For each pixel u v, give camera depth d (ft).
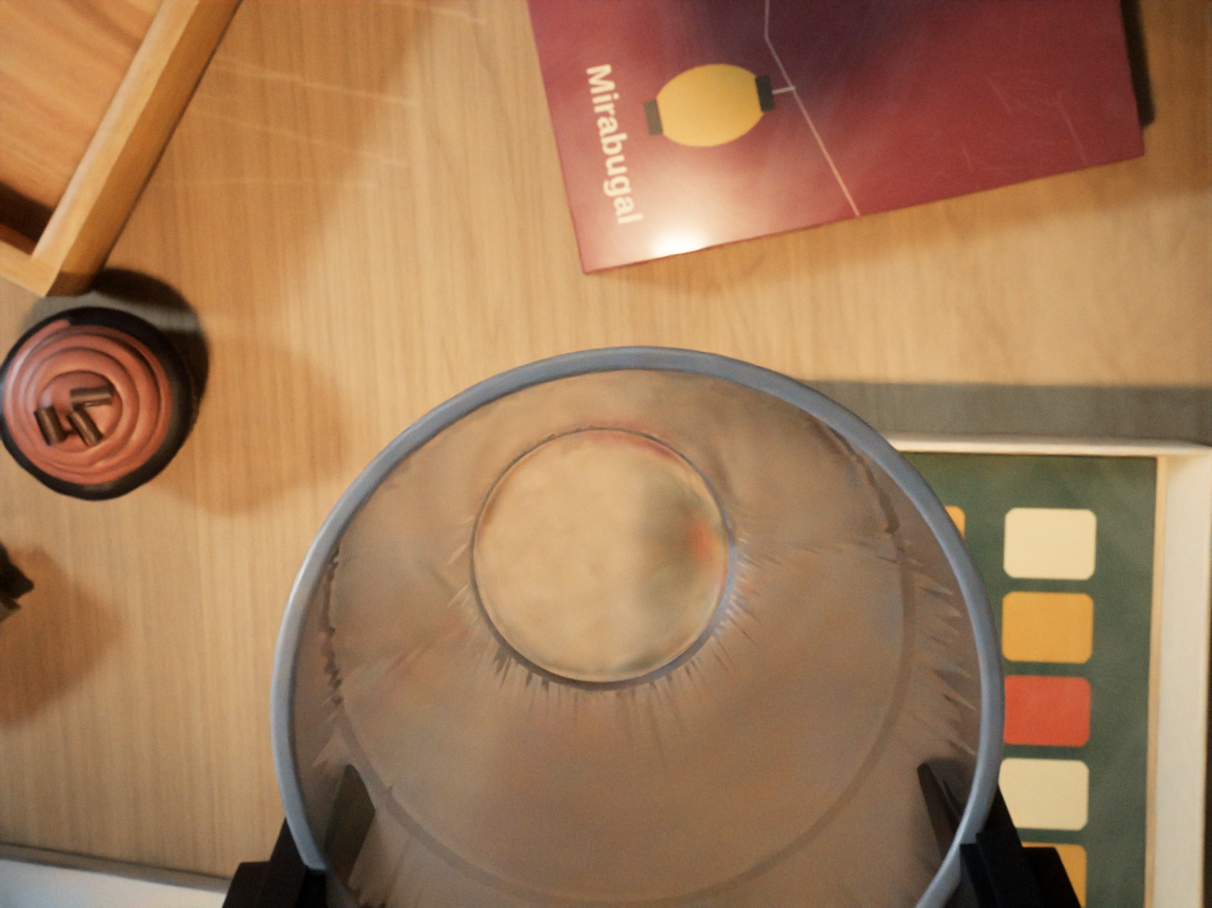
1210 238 2.256
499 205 2.269
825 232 2.264
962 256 2.263
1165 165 2.252
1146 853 2.295
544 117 2.261
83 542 2.305
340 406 2.288
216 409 2.291
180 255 2.280
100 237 2.193
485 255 2.273
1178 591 2.205
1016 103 2.143
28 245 2.181
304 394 2.288
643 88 2.150
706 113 2.150
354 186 2.271
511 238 2.271
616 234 2.161
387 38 2.259
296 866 0.780
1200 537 2.124
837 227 2.263
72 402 2.084
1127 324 2.264
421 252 2.274
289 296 2.281
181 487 2.298
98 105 2.234
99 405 2.090
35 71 2.232
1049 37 2.138
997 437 2.198
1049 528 2.258
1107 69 2.139
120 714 2.317
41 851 2.317
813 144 2.150
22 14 2.228
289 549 2.301
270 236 2.277
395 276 2.277
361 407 2.288
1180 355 2.266
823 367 2.274
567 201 2.267
